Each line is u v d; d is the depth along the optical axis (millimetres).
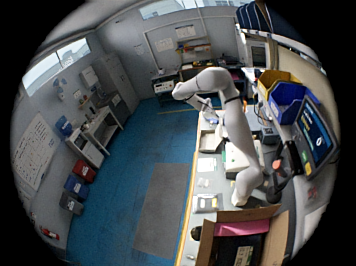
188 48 2243
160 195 1711
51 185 1451
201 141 1038
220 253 430
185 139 2286
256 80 592
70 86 1918
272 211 389
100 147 2542
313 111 189
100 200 1883
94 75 2395
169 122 2736
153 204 1642
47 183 1367
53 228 1117
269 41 543
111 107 2701
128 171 2164
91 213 1726
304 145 248
